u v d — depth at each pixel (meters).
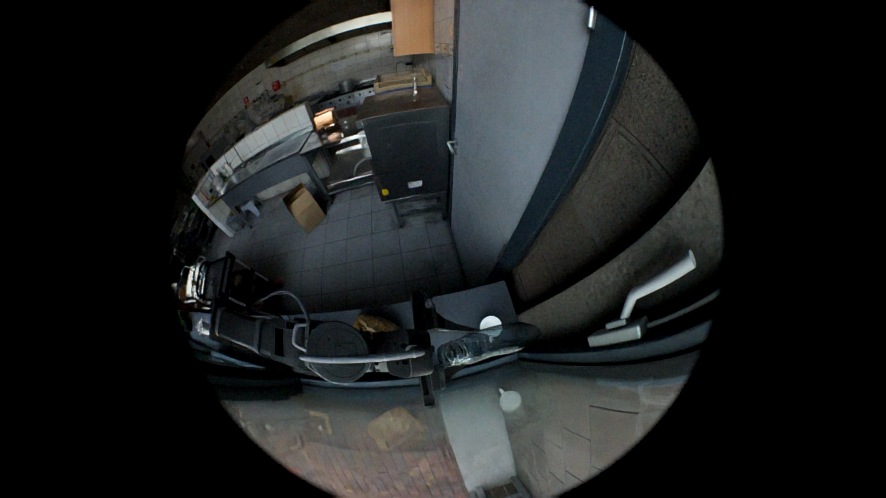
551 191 0.396
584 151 0.268
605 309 0.228
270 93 2.015
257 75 1.407
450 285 1.750
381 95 1.210
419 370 0.143
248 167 1.595
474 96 0.670
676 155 0.096
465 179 1.128
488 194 0.820
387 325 0.523
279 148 1.633
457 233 1.739
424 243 1.965
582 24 0.101
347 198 2.290
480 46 0.449
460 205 1.403
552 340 0.393
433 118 1.079
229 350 0.404
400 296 1.690
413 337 0.156
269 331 0.163
